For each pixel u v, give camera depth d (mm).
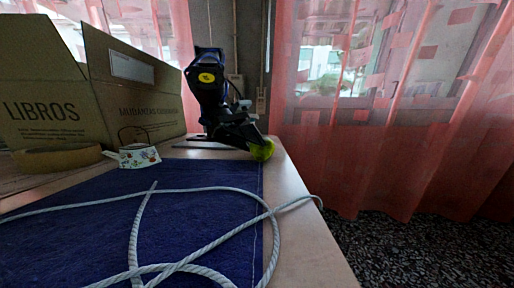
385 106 629
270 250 118
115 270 99
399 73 799
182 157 335
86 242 118
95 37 272
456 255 678
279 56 638
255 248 116
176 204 167
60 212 151
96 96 291
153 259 106
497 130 698
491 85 658
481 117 707
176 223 140
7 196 184
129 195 175
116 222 139
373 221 880
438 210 909
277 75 662
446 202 876
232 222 142
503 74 637
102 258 106
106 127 313
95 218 144
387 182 877
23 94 291
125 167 256
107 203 167
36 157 232
